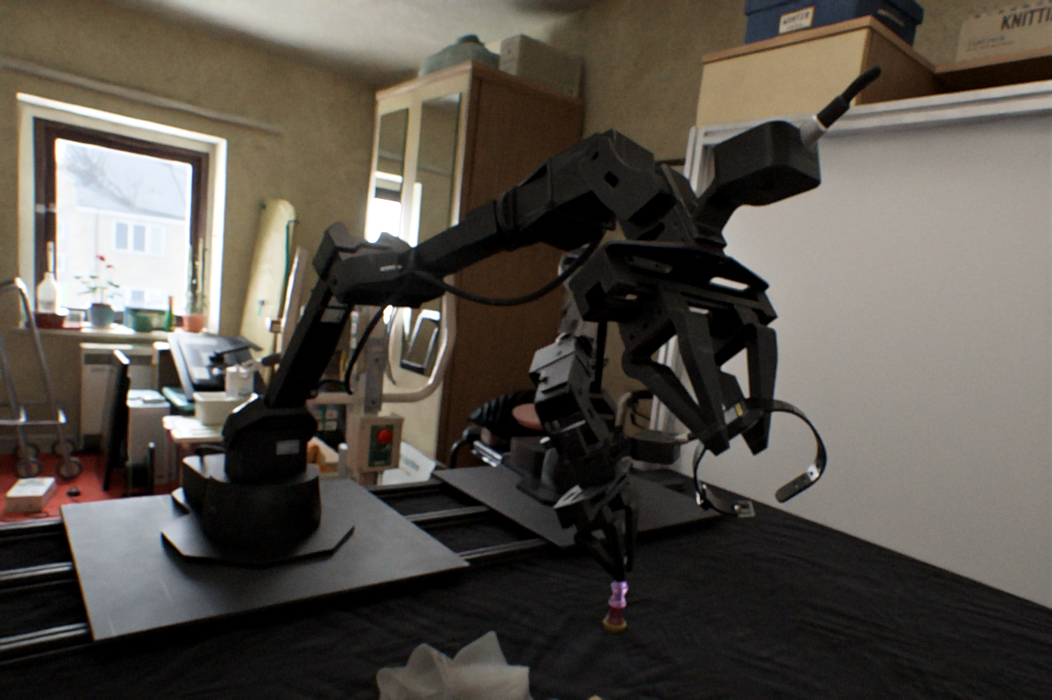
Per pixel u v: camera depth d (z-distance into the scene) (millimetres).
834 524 1254
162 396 3571
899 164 1158
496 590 834
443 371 2270
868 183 1200
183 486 932
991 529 1055
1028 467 1017
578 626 769
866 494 1208
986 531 1061
